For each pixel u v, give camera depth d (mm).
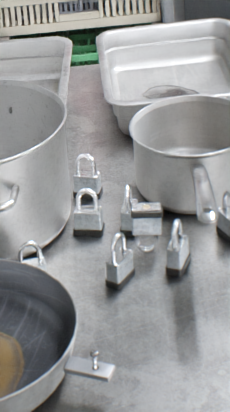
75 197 1620
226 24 1987
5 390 1242
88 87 1975
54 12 3271
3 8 3325
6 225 1452
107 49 2019
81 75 2027
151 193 1556
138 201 1594
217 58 2013
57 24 3231
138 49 2023
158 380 1235
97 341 1311
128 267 1411
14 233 1460
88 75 2023
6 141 1684
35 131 1650
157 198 1548
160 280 1409
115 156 1727
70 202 1561
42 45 2027
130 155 1724
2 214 1445
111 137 1787
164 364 1259
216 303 1351
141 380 1238
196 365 1250
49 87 1993
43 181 1468
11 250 1466
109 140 1778
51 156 1475
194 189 1387
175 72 1987
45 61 2032
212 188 1514
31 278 1374
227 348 1271
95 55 3245
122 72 2015
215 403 1190
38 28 3238
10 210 1447
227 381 1220
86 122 1848
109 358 1280
